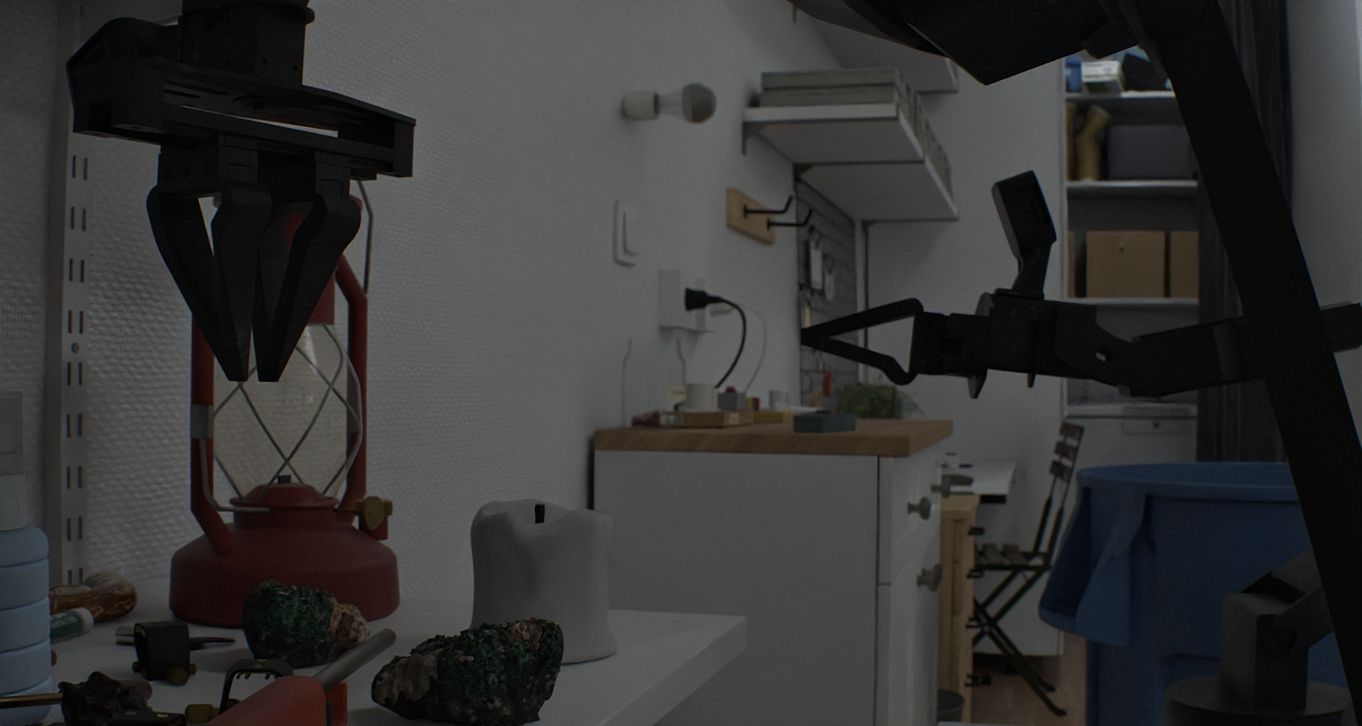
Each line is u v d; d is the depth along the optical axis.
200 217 0.548
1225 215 0.382
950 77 4.170
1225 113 0.382
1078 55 5.668
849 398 3.660
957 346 0.870
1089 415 5.301
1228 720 0.818
